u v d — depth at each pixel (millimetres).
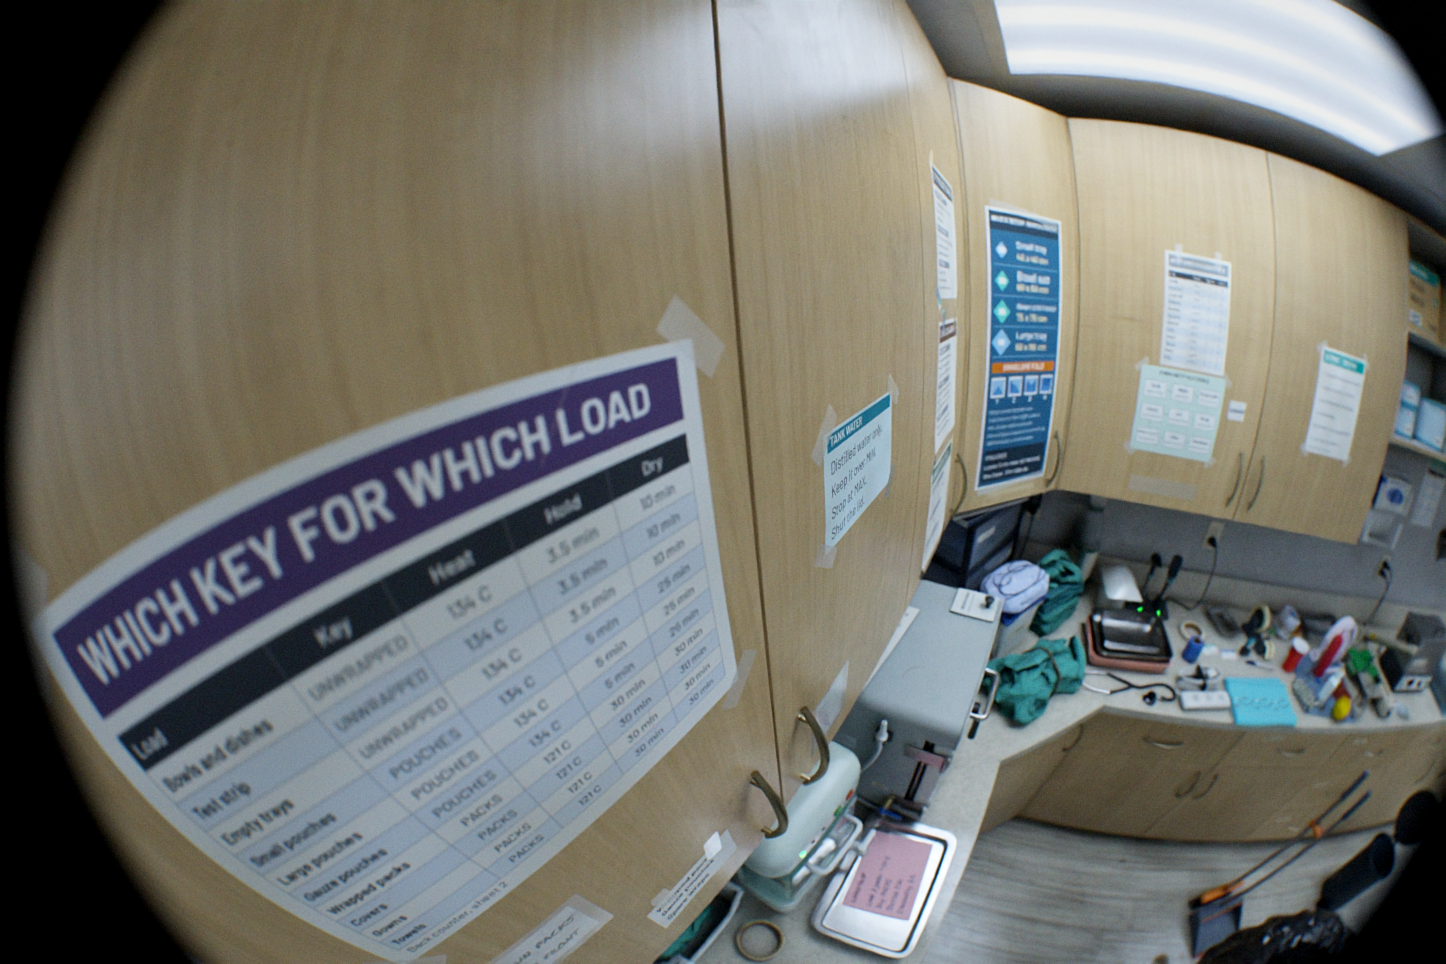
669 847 225
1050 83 656
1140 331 805
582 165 123
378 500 89
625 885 188
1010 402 939
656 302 166
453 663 110
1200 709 685
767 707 312
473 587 117
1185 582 1097
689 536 205
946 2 446
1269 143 387
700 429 200
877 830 696
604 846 173
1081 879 846
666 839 221
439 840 94
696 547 211
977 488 1007
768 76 192
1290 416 565
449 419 105
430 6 54
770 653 299
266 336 55
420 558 101
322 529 74
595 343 146
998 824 1225
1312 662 547
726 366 210
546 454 136
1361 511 401
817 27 223
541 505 136
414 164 76
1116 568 1157
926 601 871
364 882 60
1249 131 405
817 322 282
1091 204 762
